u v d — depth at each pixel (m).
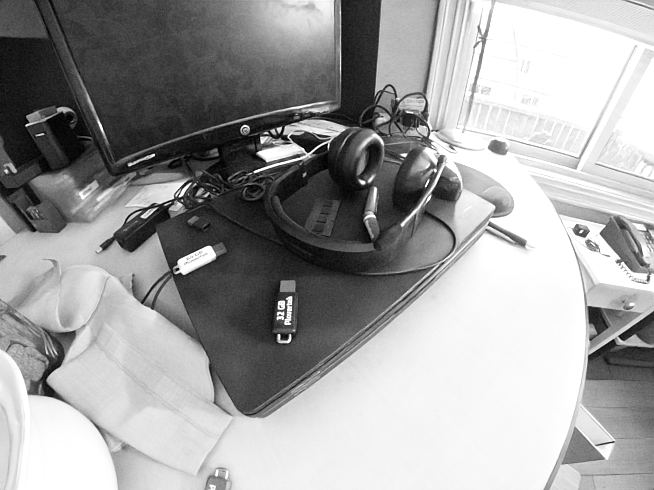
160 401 0.169
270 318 0.192
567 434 0.151
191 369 0.184
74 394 0.149
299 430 0.172
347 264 0.212
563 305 0.251
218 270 0.227
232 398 0.146
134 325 0.197
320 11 0.377
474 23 0.546
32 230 0.342
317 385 0.200
